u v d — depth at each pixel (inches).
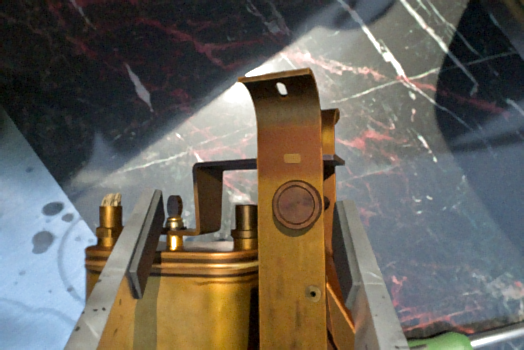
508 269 10.48
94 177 10.57
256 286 4.78
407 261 10.51
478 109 10.46
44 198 10.69
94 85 10.56
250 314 4.68
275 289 4.24
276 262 4.25
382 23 10.48
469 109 10.47
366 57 10.49
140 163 10.56
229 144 10.53
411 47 10.47
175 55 10.54
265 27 10.51
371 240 10.51
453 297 10.50
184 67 10.54
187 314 4.61
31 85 10.58
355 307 3.99
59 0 10.56
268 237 4.30
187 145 10.55
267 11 10.51
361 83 10.49
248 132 10.53
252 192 10.54
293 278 4.17
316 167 4.14
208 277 4.57
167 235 5.21
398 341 3.29
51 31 10.56
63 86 10.57
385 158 10.50
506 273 10.48
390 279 10.51
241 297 4.61
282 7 10.50
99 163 10.57
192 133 10.54
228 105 10.53
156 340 4.68
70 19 10.56
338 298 4.06
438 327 10.51
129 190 10.57
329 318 4.11
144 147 10.56
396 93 10.48
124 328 3.82
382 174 10.50
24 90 10.58
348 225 4.46
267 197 4.33
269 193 4.32
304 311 4.11
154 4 10.53
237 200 10.54
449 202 10.49
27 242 10.70
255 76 3.86
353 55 10.49
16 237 10.70
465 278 10.49
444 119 10.47
